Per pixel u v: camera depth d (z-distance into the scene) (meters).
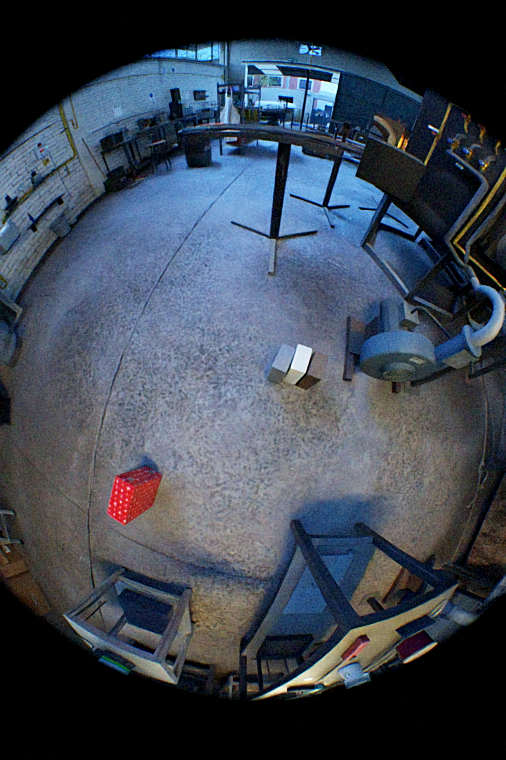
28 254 1.164
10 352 0.885
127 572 0.649
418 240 1.563
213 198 1.550
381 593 0.611
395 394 1.037
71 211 1.515
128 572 0.650
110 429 0.929
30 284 1.275
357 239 1.423
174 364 1.049
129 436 0.926
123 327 1.107
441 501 0.821
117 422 0.943
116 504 0.575
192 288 1.194
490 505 0.639
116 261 1.284
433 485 0.864
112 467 0.867
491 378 1.103
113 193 1.780
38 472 0.774
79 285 1.220
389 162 0.386
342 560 0.585
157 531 0.780
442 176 0.410
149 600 0.482
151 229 1.398
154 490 0.812
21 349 1.033
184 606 0.485
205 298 1.173
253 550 0.777
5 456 0.732
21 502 0.636
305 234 1.390
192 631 0.436
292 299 1.188
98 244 1.374
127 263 1.272
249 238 1.347
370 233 1.227
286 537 0.805
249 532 0.811
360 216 1.567
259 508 0.853
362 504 0.855
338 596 0.264
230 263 1.262
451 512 0.780
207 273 1.232
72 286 1.221
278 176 0.823
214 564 0.738
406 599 0.440
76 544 0.649
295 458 0.932
